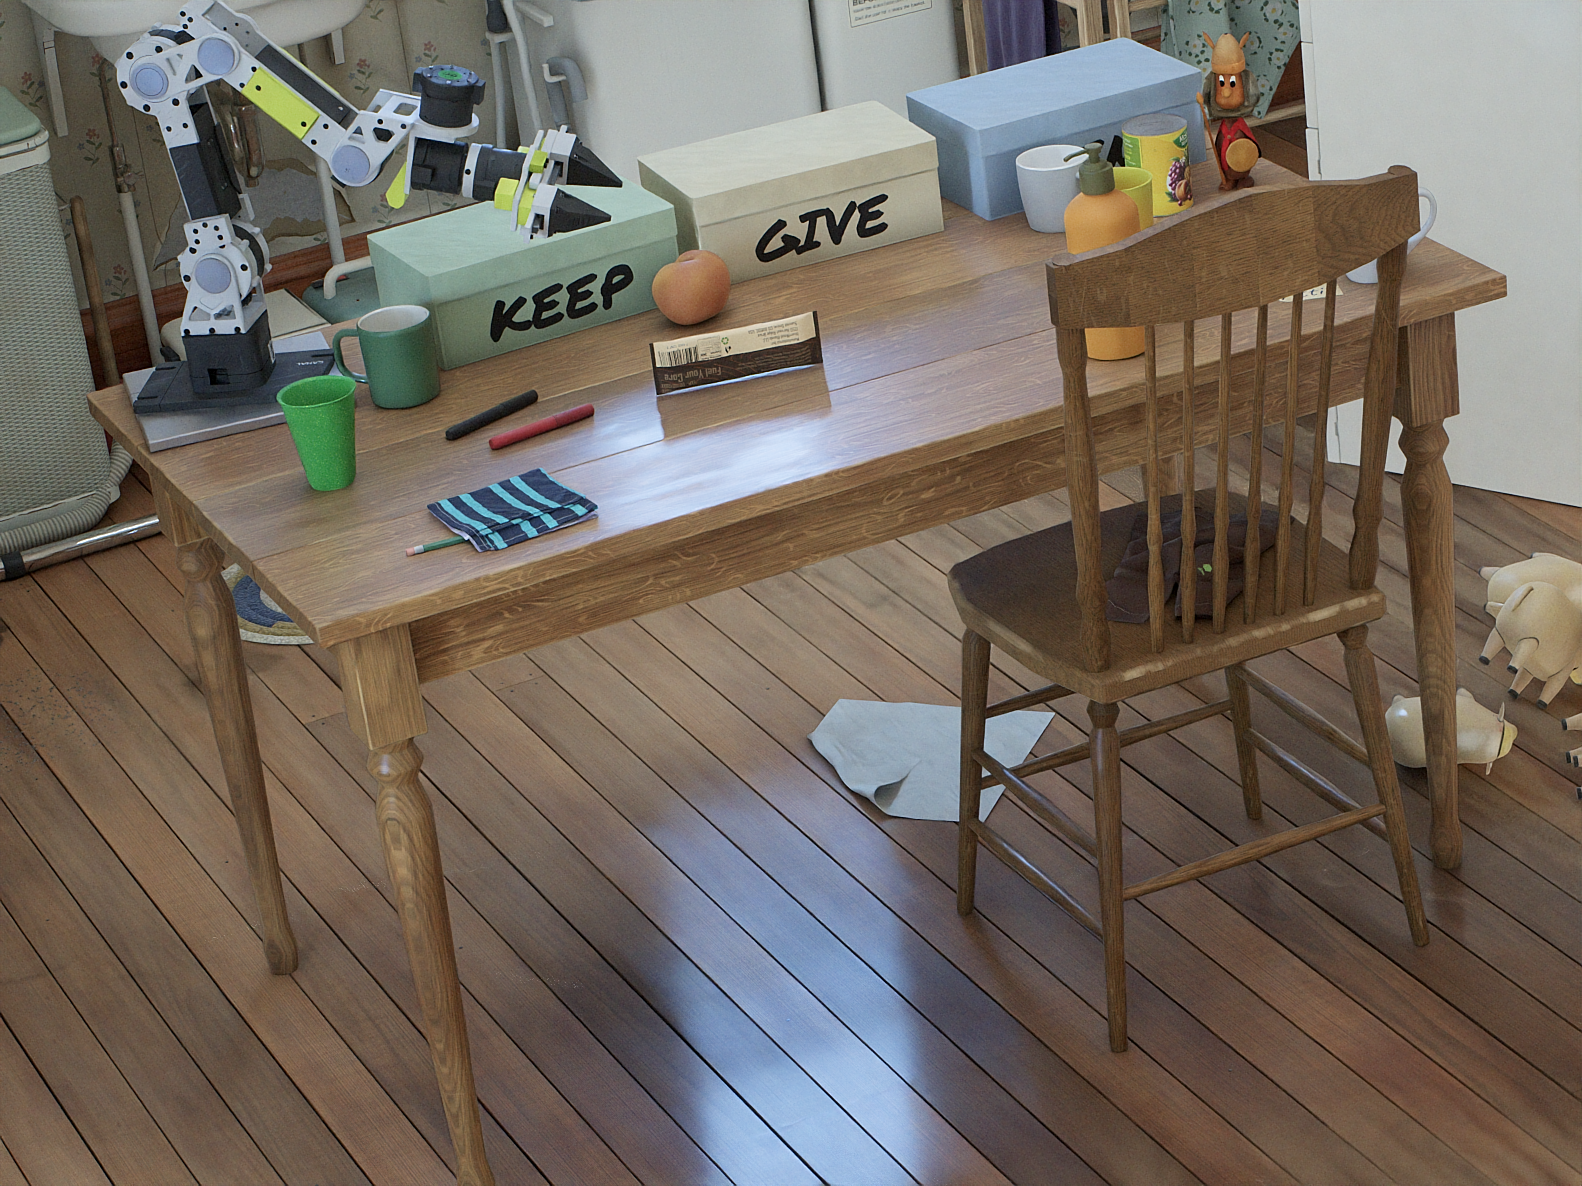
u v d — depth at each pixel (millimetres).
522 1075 4789
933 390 4469
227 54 4395
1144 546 4756
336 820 5386
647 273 4736
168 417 4580
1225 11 6202
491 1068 4809
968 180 4925
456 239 4690
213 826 5404
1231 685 5039
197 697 5750
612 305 4730
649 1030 4851
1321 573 4684
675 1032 4852
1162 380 4455
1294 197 4250
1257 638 4571
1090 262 4193
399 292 4703
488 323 4658
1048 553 4795
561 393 4562
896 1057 4750
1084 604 4454
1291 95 7469
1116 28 6163
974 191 4920
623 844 5256
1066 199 4831
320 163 6580
